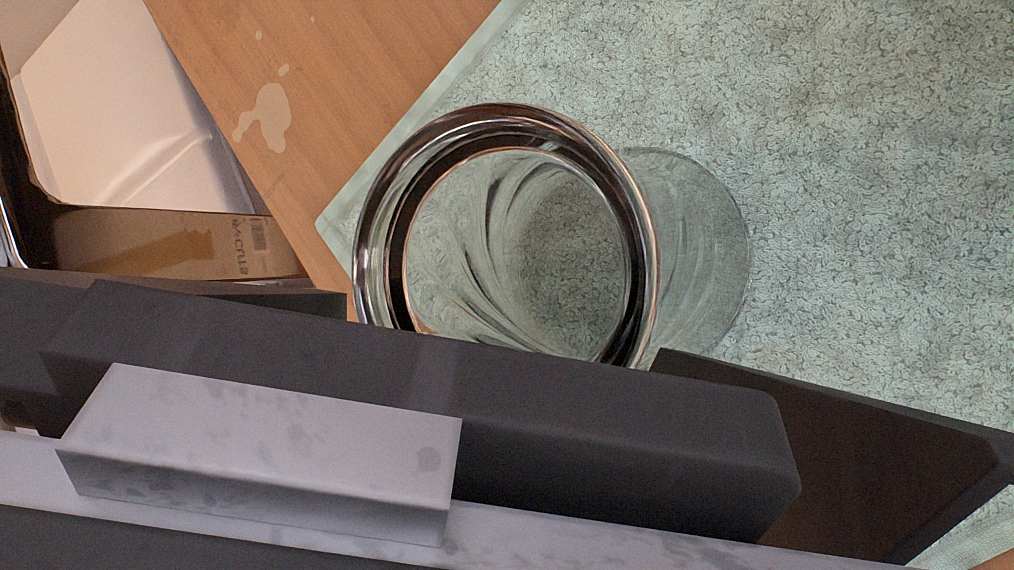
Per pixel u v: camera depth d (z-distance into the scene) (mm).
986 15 184
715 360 128
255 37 311
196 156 687
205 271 577
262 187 315
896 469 67
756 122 212
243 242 630
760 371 114
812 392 85
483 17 258
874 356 202
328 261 300
